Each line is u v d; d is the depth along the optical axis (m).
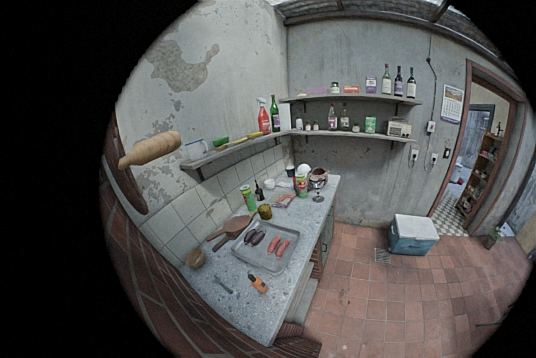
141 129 0.188
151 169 0.267
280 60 0.878
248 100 0.724
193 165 0.350
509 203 0.803
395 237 1.304
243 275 0.422
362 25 0.617
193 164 0.350
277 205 0.817
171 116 0.302
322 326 0.763
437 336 0.461
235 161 0.749
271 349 0.210
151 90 0.167
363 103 1.042
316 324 0.779
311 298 0.953
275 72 0.880
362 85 0.955
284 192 0.968
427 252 1.205
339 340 0.648
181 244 0.402
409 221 1.335
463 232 1.410
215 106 0.510
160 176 0.312
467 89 0.586
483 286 0.624
